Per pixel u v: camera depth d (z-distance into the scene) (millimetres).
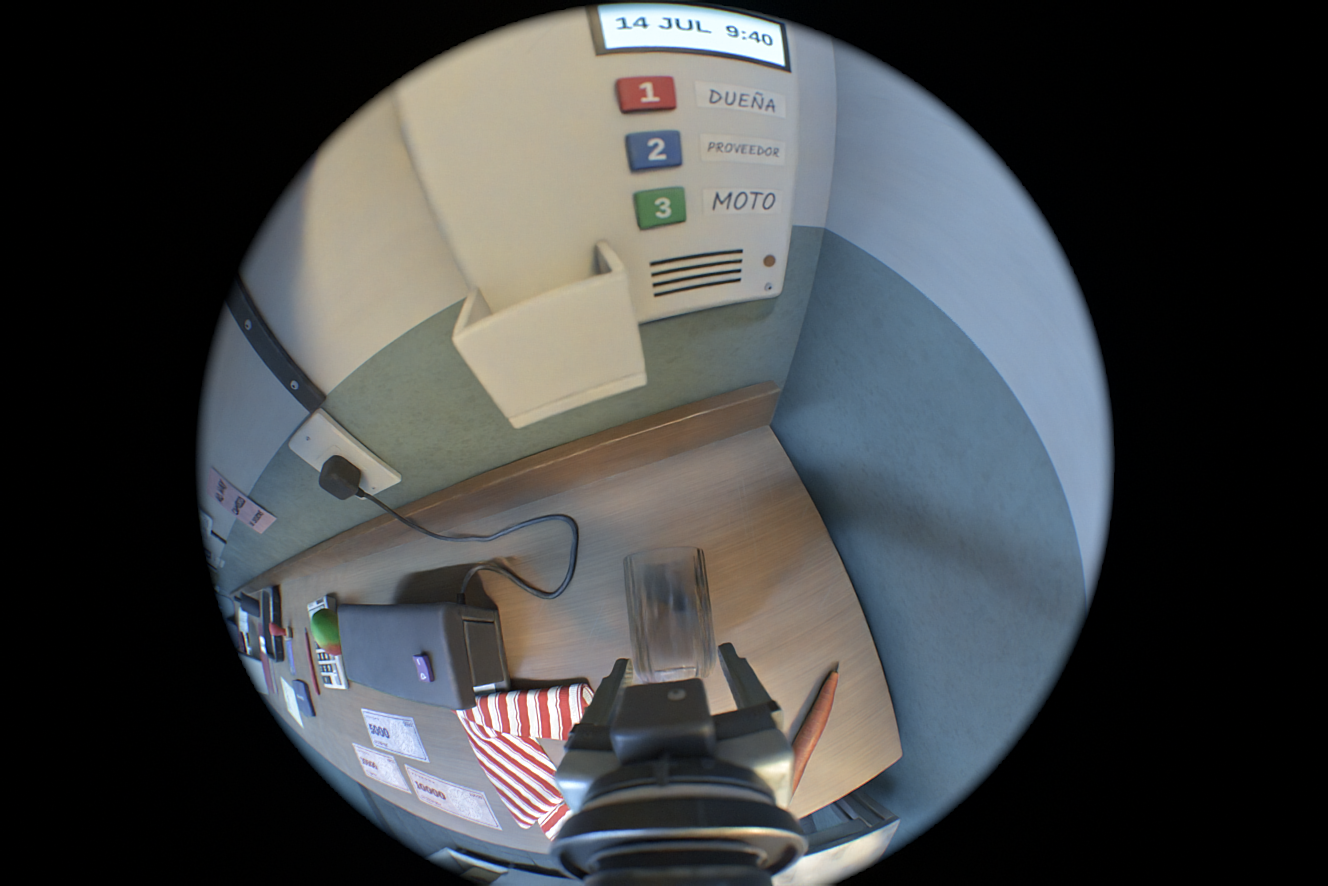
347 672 130
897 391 153
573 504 304
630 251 113
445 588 265
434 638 158
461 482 261
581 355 106
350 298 89
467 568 276
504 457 260
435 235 93
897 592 186
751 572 252
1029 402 54
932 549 144
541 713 189
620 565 268
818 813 355
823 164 102
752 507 283
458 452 231
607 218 96
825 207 132
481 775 149
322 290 71
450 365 163
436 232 92
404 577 272
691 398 276
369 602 253
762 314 211
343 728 125
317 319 81
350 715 148
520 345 93
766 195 97
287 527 181
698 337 216
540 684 213
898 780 113
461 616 189
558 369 108
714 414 277
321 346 95
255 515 123
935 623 136
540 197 79
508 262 98
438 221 69
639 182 85
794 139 69
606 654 227
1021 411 61
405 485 236
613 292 88
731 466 307
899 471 170
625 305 94
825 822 289
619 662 184
